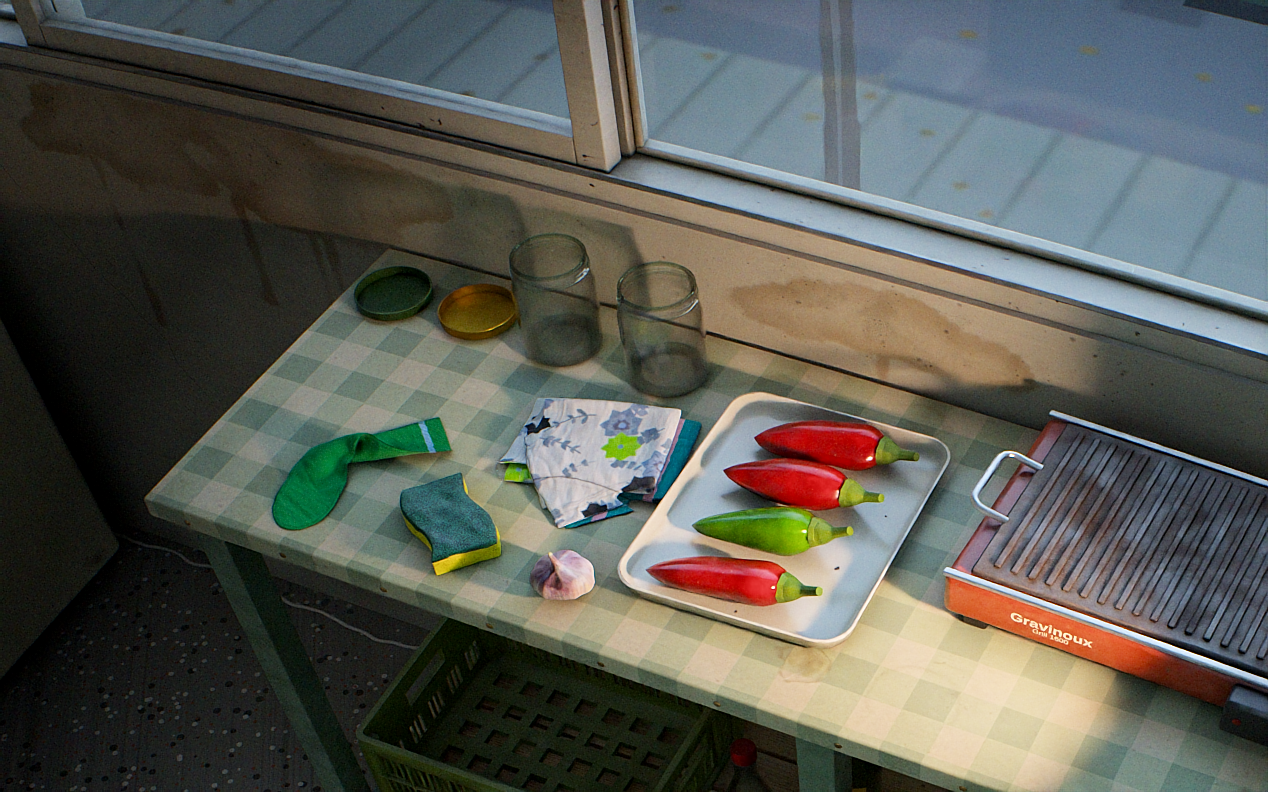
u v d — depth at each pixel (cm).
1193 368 165.6
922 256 168.3
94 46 187.6
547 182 179.0
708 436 174.8
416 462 175.5
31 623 260.3
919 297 171.8
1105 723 158.7
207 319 223.1
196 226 206.9
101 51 187.9
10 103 199.6
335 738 217.2
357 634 270.3
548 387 181.9
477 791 220.7
